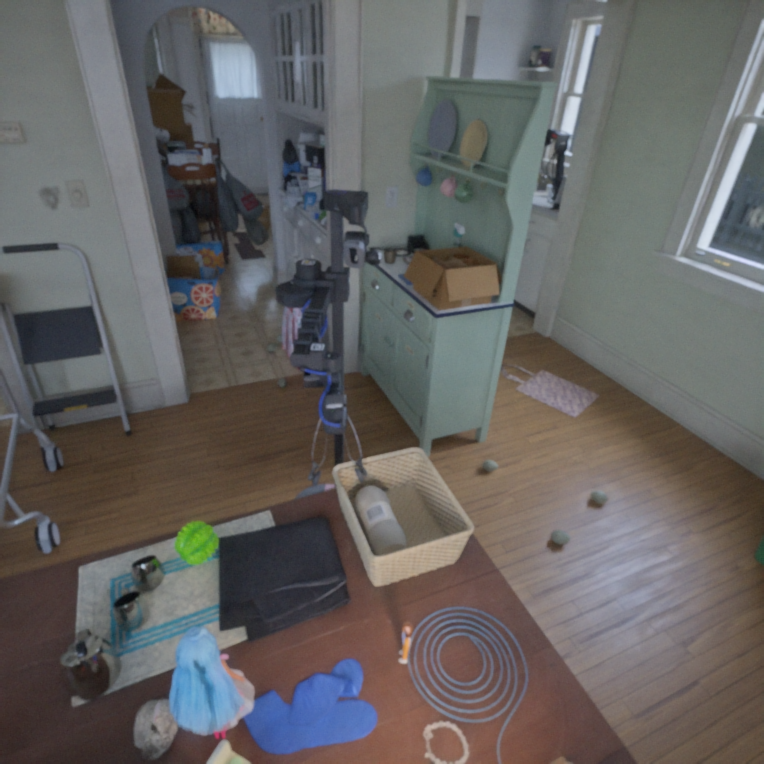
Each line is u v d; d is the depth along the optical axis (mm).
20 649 931
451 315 2159
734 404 2649
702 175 2570
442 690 900
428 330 2229
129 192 2259
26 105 1982
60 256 2297
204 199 4677
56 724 829
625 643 1774
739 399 2620
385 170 2701
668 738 1521
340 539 1181
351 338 3150
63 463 2439
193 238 4571
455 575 1109
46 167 2108
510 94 2003
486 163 2257
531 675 930
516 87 1964
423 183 2644
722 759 1479
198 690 709
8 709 845
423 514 1254
